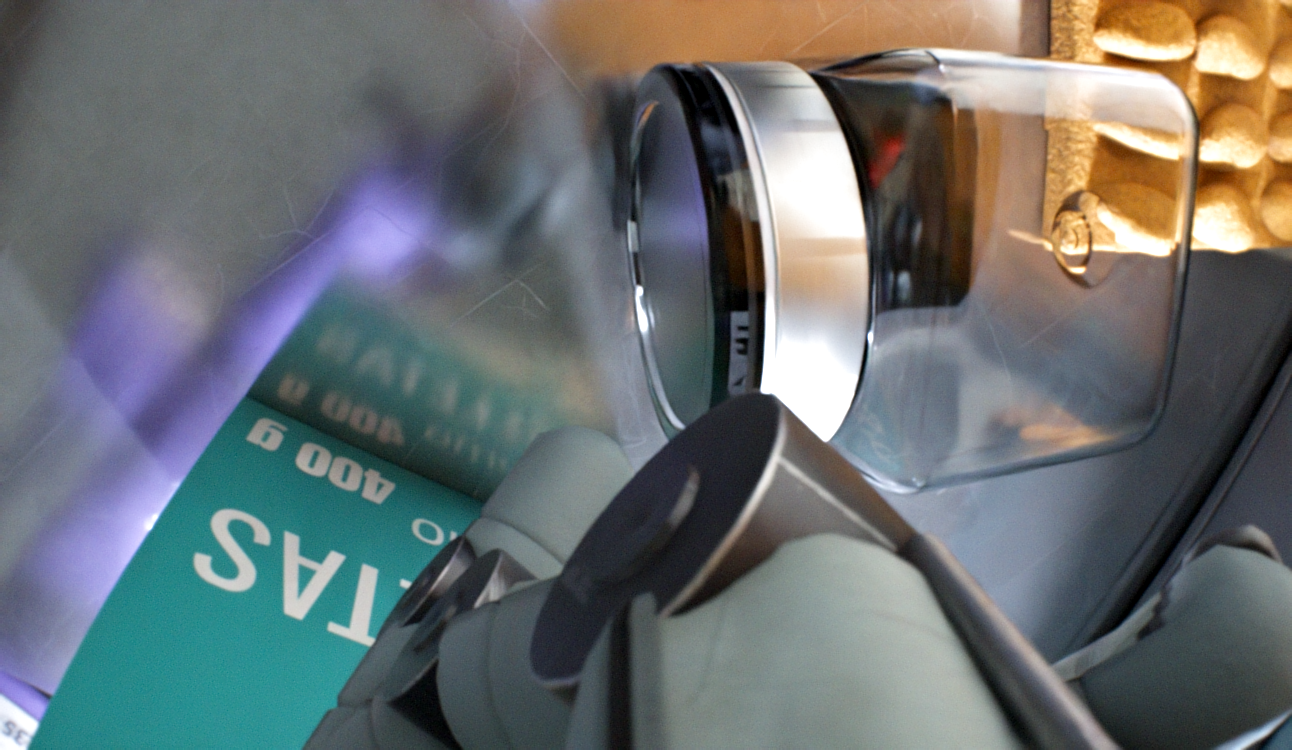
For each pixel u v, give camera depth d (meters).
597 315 0.248
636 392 0.260
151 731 0.111
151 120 0.196
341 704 0.071
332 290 0.227
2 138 0.184
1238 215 0.251
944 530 0.311
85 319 0.211
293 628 0.156
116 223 0.204
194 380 0.226
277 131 0.207
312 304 0.227
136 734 0.108
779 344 0.152
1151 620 0.052
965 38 0.240
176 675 0.125
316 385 0.236
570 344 0.249
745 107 0.153
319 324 0.229
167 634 0.132
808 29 0.229
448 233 0.229
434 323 0.237
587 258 0.241
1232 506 0.325
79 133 0.191
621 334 0.252
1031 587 0.336
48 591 0.237
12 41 0.174
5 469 0.219
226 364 0.227
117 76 0.189
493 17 0.210
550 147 0.226
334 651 0.158
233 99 0.201
